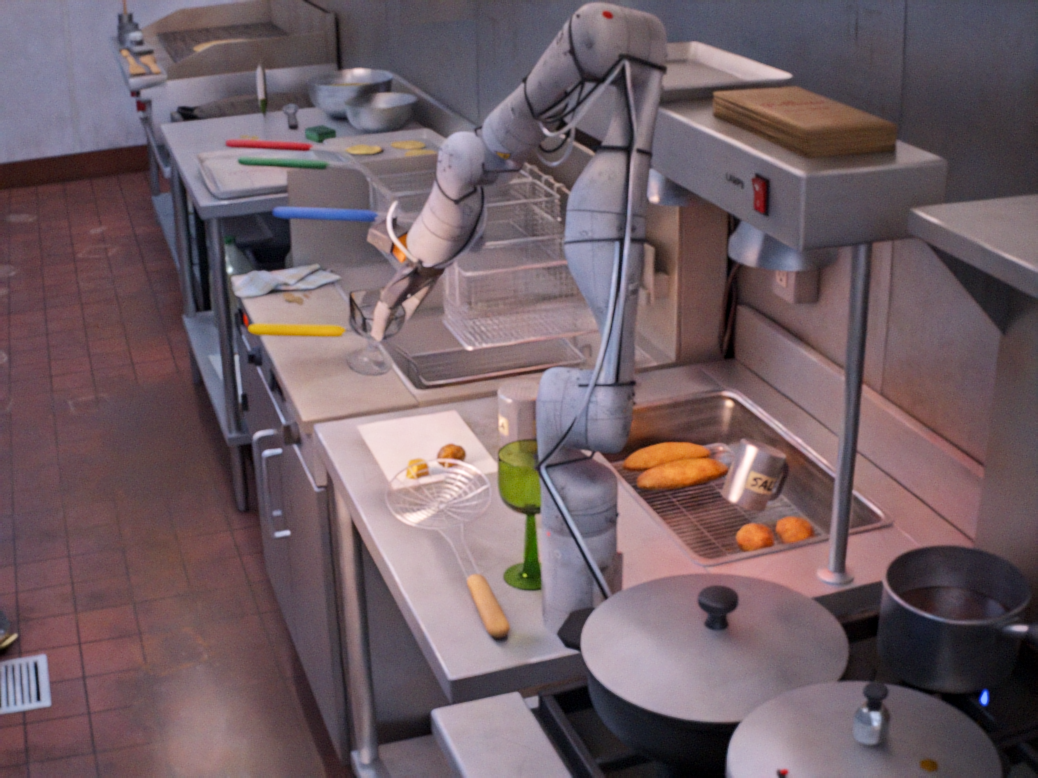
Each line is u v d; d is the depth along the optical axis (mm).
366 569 2475
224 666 3236
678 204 2061
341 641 2514
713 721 1308
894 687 1251
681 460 2270
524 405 2159
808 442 2205
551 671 1684
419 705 2617
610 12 1561
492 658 1676
